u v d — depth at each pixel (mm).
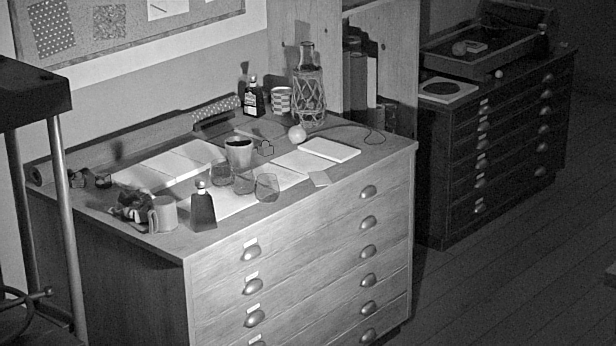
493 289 4862
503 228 5409
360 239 4062
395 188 4153
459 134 4941
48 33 3786
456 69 5149
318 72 4223
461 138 4964
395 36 4862
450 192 5015
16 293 3570
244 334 3682
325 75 4487
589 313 4667
